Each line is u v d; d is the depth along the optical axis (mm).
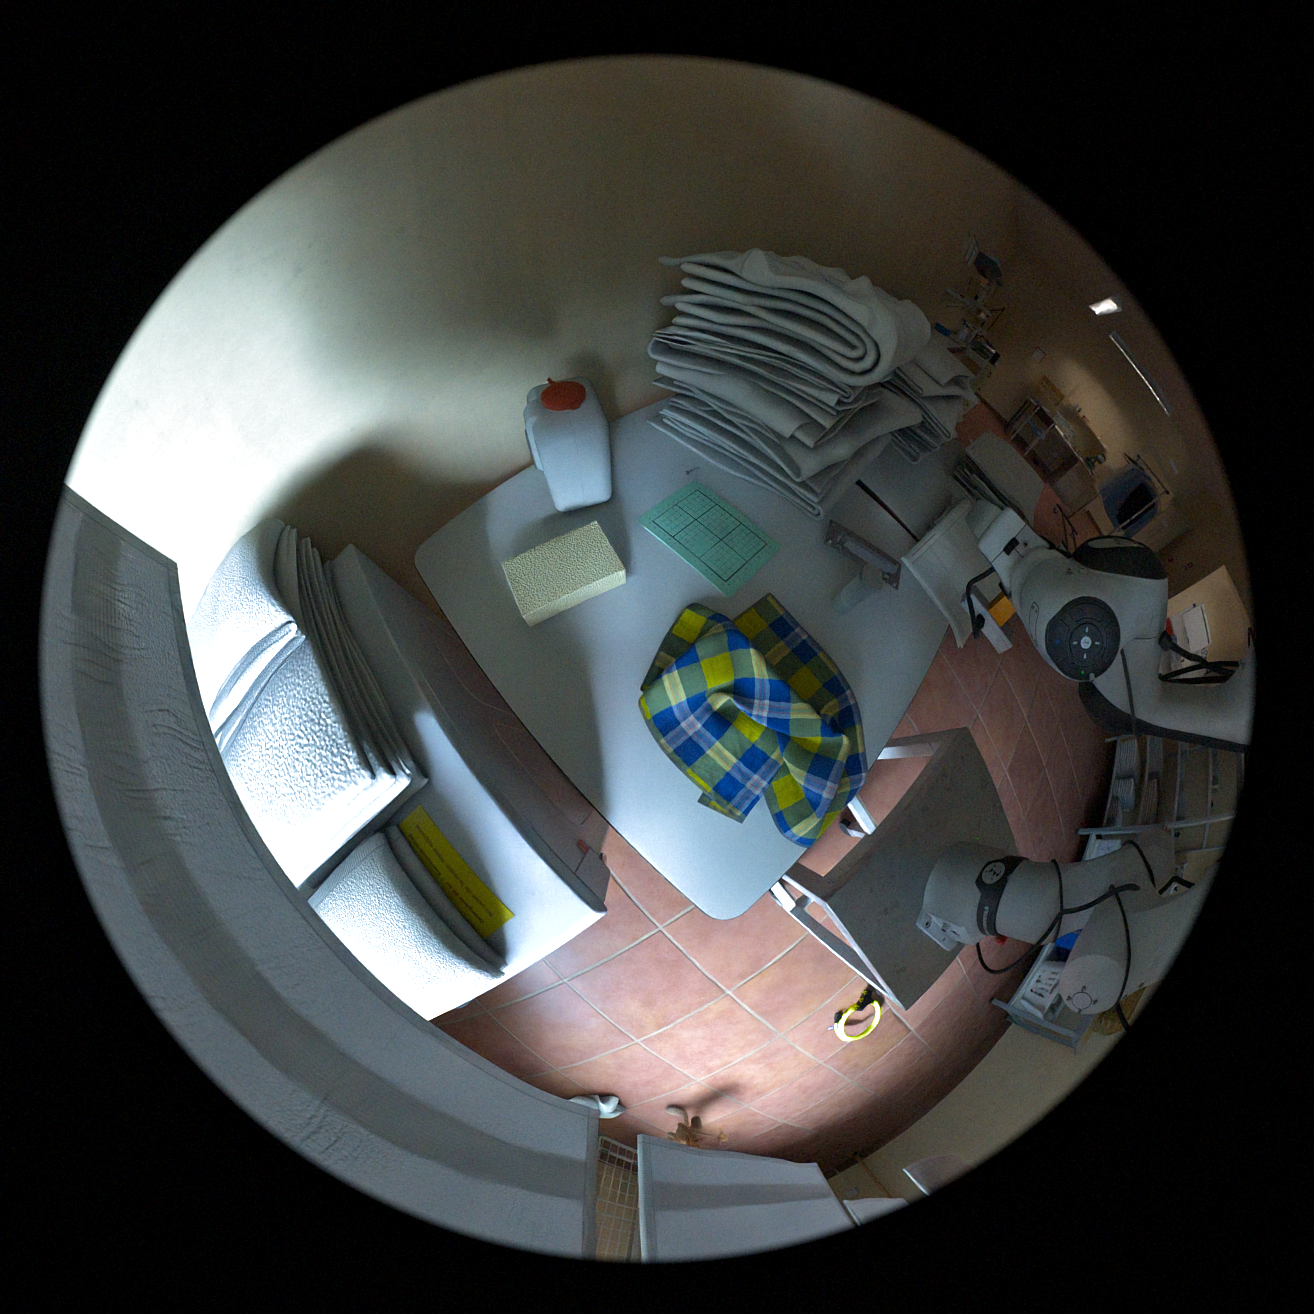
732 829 365
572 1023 774
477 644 418
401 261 122
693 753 388
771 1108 558
